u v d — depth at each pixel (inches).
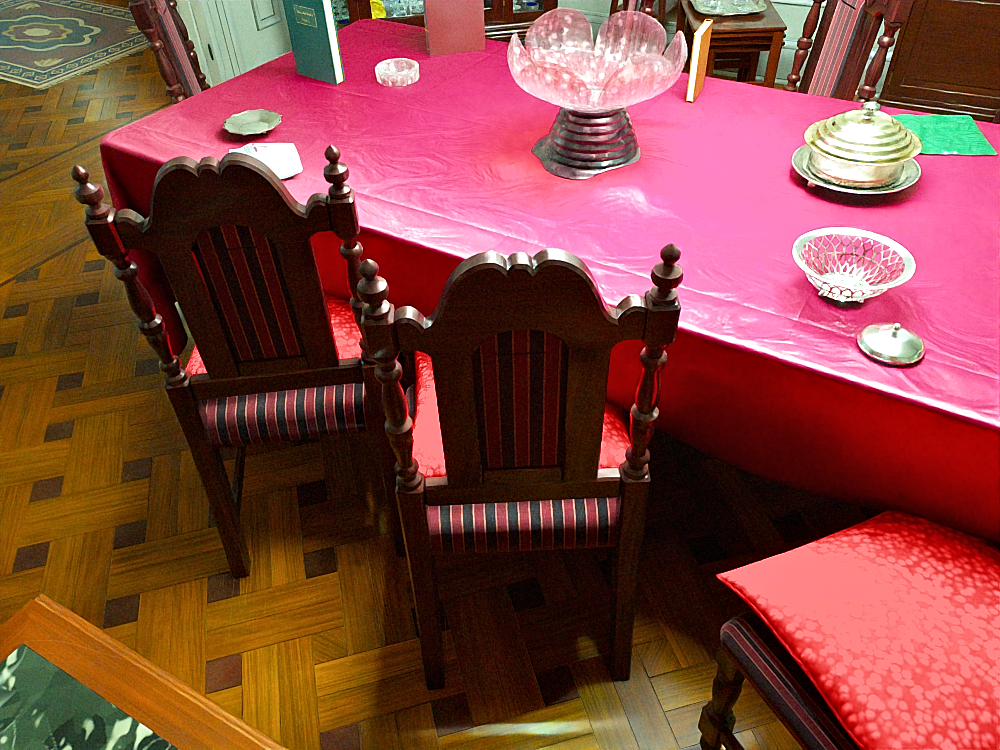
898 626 46.33
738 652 51.07
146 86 172.82
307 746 63.99
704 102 81.62
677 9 160.36
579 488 54.67
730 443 58.10
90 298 112.81
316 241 70.08
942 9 125.89
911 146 64.23
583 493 55.02
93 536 80.81
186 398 64.03
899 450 50.44
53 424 93.50
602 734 63.80
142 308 57.39
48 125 158.60
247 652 70.38
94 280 116.26
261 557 77.98
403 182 71.04
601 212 65.62
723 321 54.11
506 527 58.04
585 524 58.06
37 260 120.88
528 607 72.65
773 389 52.75
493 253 40.76
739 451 58.23
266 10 153.98
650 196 66.45
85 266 119.19
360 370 64.81
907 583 48.58
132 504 83.78
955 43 127.61
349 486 84.46
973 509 50.01
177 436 91.19
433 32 93.11
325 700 66.78
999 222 62.12
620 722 64.47
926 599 47.73
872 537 51.68
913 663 44.57
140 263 86.69
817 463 55.04
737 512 80.00
